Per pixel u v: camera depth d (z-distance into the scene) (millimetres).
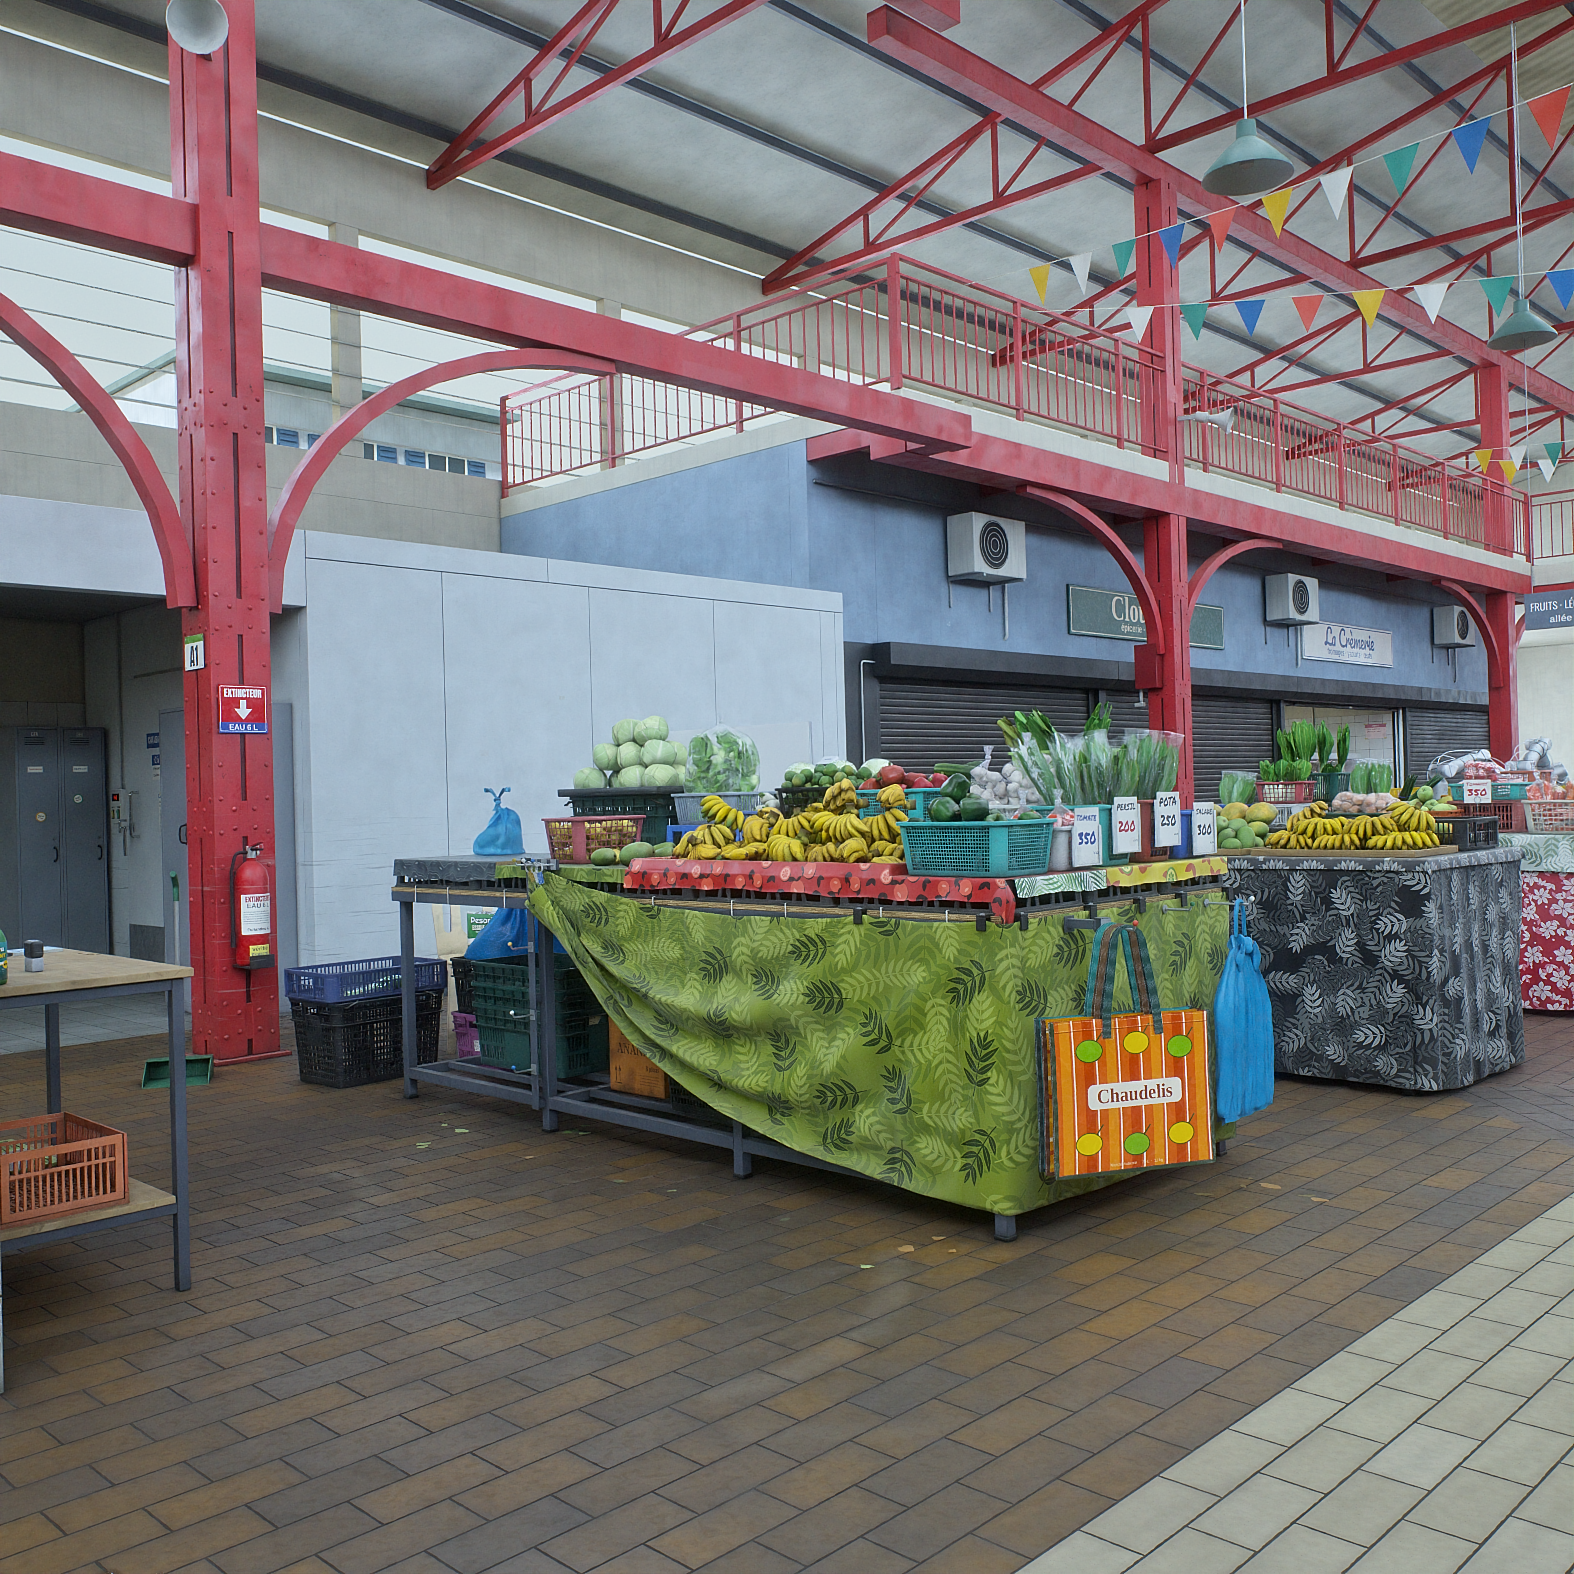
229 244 6963
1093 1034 3737
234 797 6903
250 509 6994
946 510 13316
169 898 8737
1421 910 5396
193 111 6880
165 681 9594
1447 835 5950
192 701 6976
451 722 9110
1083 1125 3723
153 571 7814
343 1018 6147
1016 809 4586
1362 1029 5537
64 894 10249
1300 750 8787
